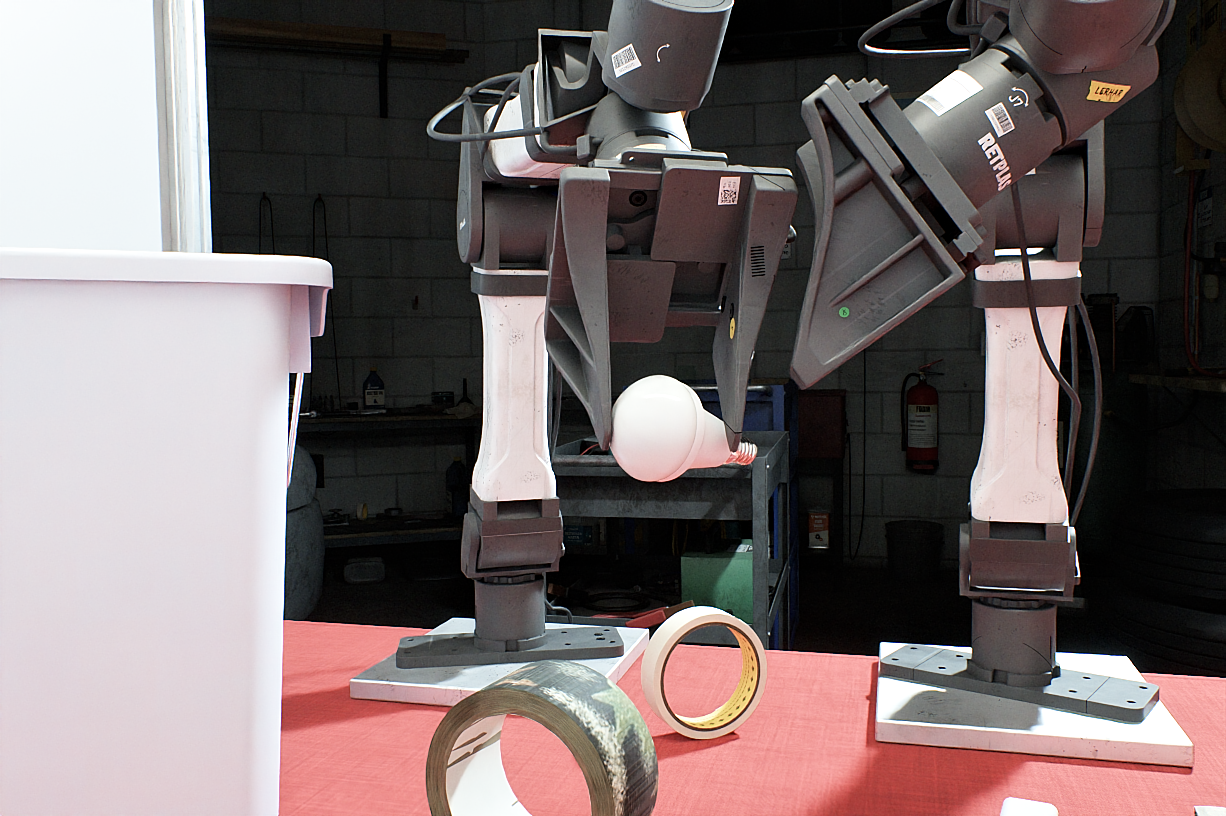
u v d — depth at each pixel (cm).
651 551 336.2
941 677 82.1
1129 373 435.5
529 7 530.4
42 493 49.7
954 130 44.9
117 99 102.7
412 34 492.3
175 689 53.2
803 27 449.1
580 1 520.9
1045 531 75.7
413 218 531.6
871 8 438.8
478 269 85.1
